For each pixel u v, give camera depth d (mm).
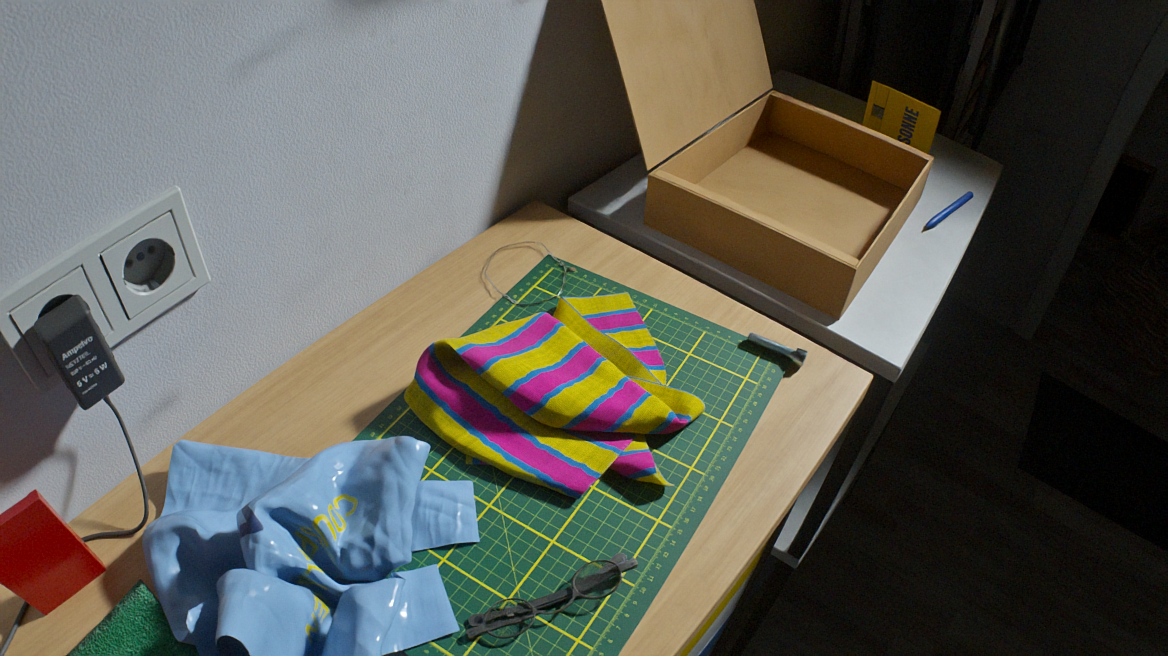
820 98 992
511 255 660
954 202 787
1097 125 1424
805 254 623
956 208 783
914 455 1573
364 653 327
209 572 401
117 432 444
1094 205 1522
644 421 497
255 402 522
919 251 724
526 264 651
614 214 747
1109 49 1309
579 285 627
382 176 556
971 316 1945
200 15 360
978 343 1861
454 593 415
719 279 686
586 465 476
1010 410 1674
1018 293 1841
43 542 350
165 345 454
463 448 487
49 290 349
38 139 312
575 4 634
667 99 698
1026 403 1692
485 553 437
